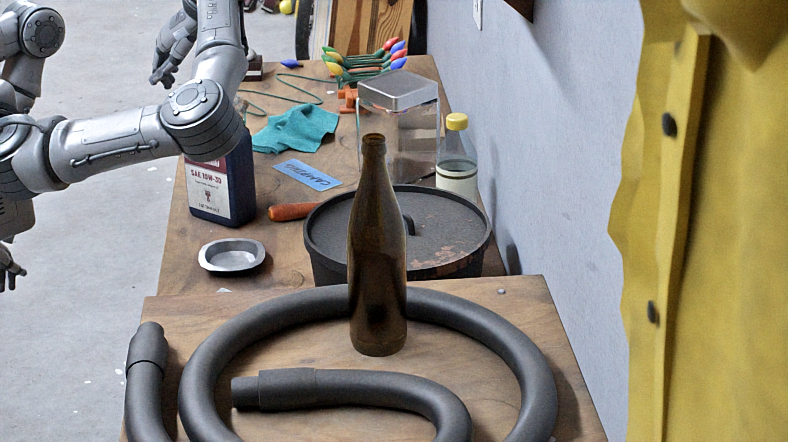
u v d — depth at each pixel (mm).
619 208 832
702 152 575
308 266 1876
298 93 2514
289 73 2618
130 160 1684
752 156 508
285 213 1995
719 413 600
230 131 1656
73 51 5336
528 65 1594
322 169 2186
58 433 2927
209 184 1972
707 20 494
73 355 3224
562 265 1447
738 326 542
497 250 1913
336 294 1461
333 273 1658
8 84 1808
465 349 1414
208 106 1623
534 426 1224
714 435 607
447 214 1769
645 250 691
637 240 692
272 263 1886
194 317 1485
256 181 2146
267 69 2641
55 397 3058
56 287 3538
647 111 661
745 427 551
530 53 1576
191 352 1417
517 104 1689
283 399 1296
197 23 1803
